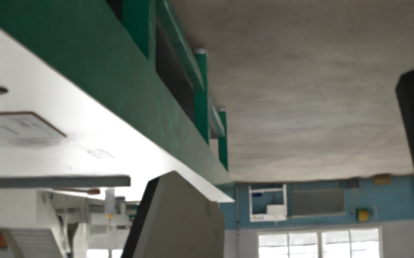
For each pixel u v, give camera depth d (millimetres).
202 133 2507
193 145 1787
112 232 11541
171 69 2115
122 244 11451
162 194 92
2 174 1681
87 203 7479
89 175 1756
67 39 613
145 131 1038
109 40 801
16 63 524
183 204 97
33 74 567
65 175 1742
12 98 670
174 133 1397
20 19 480
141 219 90
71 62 626
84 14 680
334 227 12018
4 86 609
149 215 90
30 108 733
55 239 6235
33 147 1103
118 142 1067
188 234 94
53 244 6398
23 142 1032
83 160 1346
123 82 880
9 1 455
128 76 917
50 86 621
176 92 2491
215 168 2614
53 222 6273
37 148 1119
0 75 563
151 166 1523
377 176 10766
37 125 841
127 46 917
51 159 1312
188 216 97
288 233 12267
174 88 2416
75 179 1837
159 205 90
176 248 89
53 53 567
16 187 1842
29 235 6338
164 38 1754
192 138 1770
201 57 2593
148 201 94
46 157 1271
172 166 1538
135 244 85
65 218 6564
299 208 12103
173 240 89
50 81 599
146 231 86
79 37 658
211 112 3049
